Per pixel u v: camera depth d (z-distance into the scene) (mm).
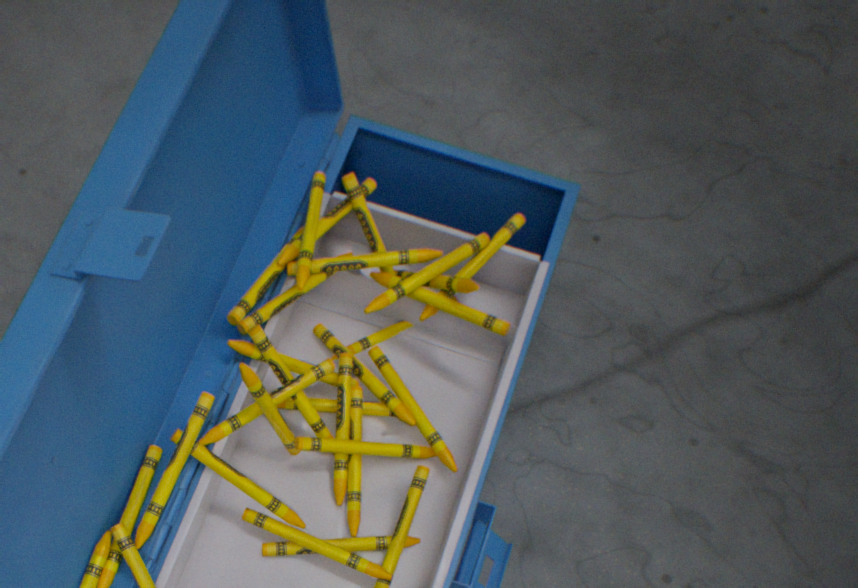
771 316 744
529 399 720
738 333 739
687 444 709
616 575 677
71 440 480
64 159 784
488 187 646
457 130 797
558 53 824
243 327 565
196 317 569
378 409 595
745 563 680
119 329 495
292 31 591
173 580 548
